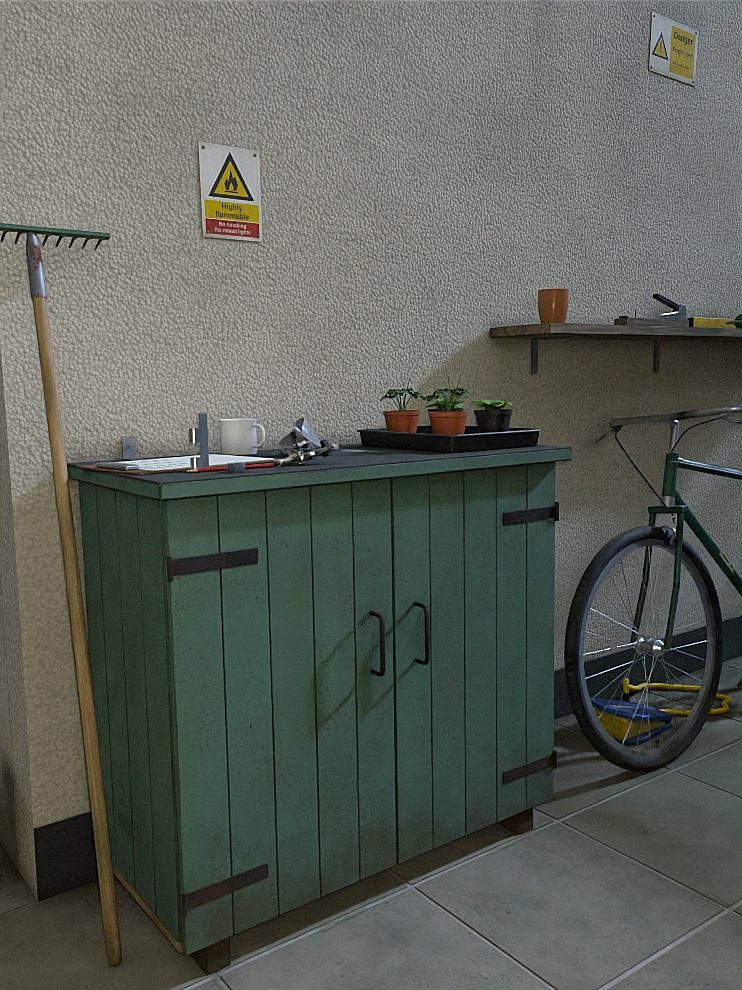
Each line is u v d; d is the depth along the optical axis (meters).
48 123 1.756
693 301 3.049
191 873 1.577
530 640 2.046
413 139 2.284
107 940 1.667
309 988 1.601
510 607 1.996
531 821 2.135
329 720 1.726
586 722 2.284
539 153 2.552
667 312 2.970
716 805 2.250
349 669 1.743
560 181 2.613
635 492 2.961
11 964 1.689
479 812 1.998
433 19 2.286
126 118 1.845
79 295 1.821
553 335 2.436
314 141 2.112
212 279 1.990
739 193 3.144
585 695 2.294
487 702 1.981
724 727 2.741
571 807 2.246
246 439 1.938
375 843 1.824
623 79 2.731
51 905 1.873
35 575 1.821
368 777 1.797
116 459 1.898
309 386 2.167
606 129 2.708
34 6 1.723
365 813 1.801
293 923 1.790
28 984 1.632
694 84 2.933
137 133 1.861
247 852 1.643
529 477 1.994
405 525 1.793
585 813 2.215
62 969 1.670
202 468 1.594
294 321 2.125
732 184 3.114
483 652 1.959
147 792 1.665
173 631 1.512
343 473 1.654
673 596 2.444
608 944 1.711
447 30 2.315
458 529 1.880
